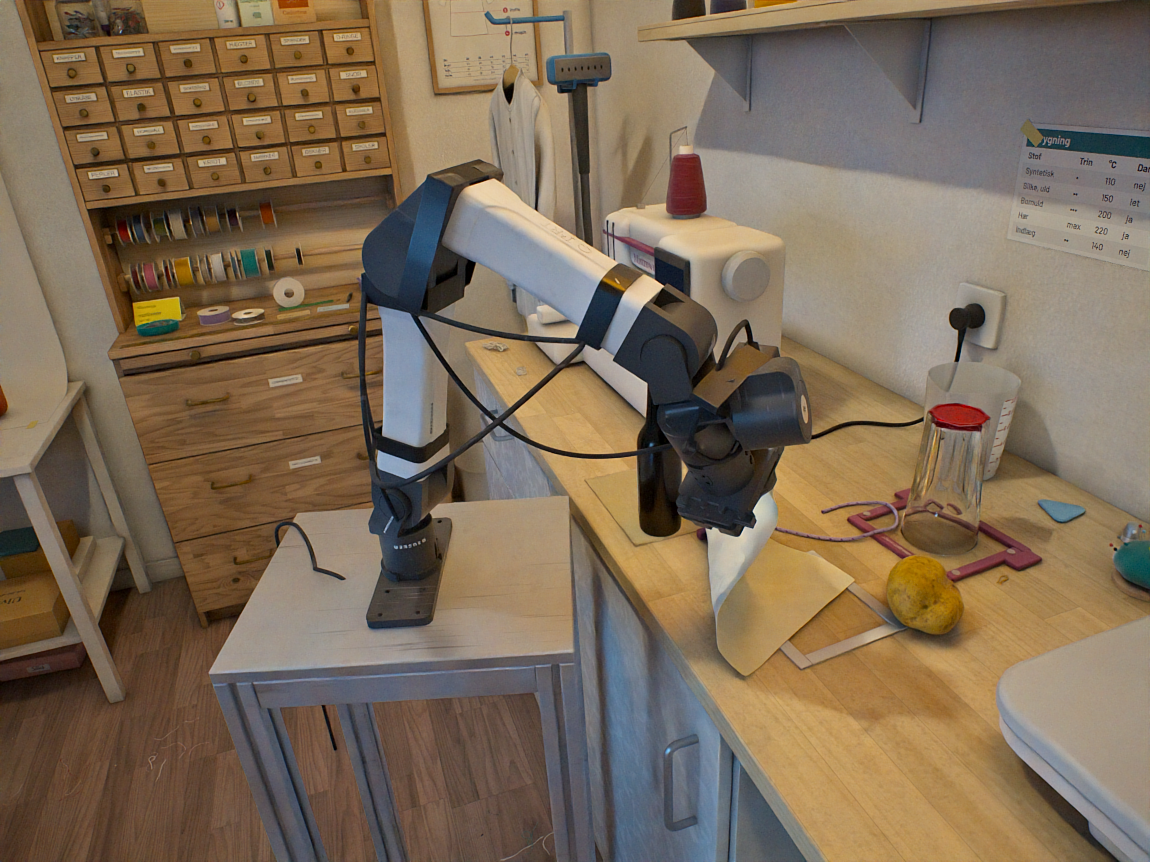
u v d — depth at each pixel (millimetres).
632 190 2254
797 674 752
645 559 942
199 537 2184
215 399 2006
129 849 1638
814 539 956
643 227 1283
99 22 1909
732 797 812
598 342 638
